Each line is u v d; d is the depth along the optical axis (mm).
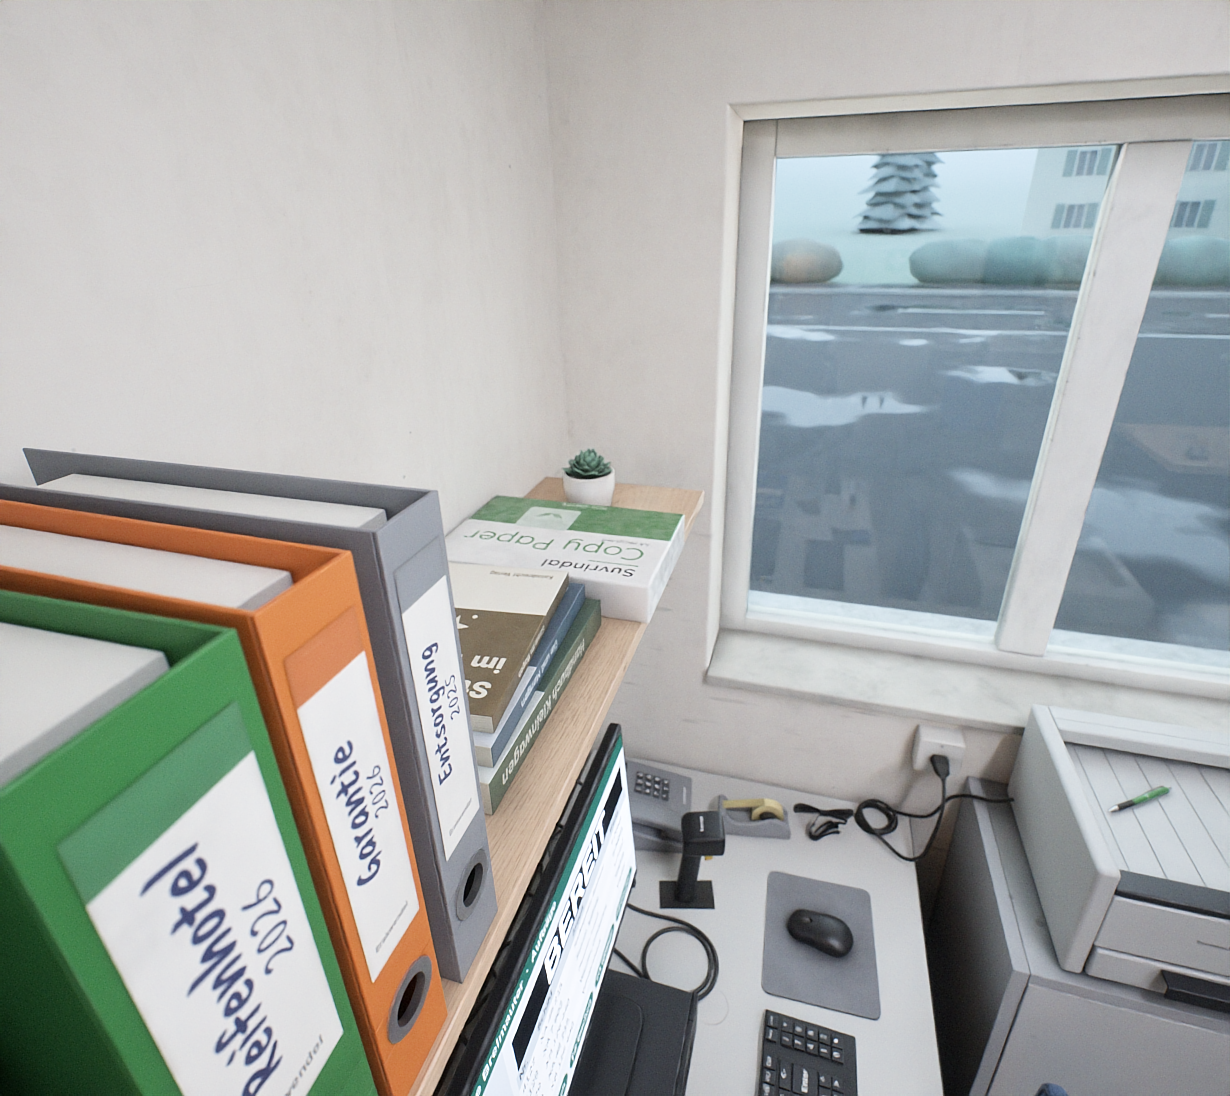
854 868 1300
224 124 521
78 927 176
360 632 279
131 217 459
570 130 1092
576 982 837
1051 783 1099
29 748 188
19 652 227
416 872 342
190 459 520
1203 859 973
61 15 407
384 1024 328
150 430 487
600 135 1082
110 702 209
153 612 240
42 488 338
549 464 1240
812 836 1351
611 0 1004
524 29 982
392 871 319
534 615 658
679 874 1224
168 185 482
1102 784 1104
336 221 648
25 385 407
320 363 646
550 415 1222
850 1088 962
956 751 1296
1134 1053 1007
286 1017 257
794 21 951
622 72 1038
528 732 581
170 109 478
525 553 831
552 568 794
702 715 1496
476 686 559
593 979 903
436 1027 381
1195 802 1067
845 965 1128
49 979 182
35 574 254
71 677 214
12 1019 203
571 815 843
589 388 1262
